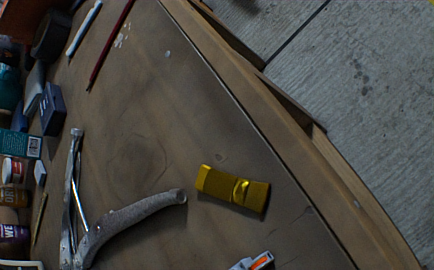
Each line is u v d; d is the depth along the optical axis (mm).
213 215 207
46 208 406
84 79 388
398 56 902
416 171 803
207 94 234
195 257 210
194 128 235
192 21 264
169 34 282
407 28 887
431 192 754
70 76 427
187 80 252
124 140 293
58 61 486
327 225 159
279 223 175
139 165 270
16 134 415
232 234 195
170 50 275
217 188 205
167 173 245
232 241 193
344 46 1044
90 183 323
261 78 552
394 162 859
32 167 480
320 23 1124
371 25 983
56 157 404
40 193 432
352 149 962
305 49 1149
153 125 268
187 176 230
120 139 298
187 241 218
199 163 225
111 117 318
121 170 287
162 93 269
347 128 987
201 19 290
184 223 223
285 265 166
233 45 1059
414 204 785
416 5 865
